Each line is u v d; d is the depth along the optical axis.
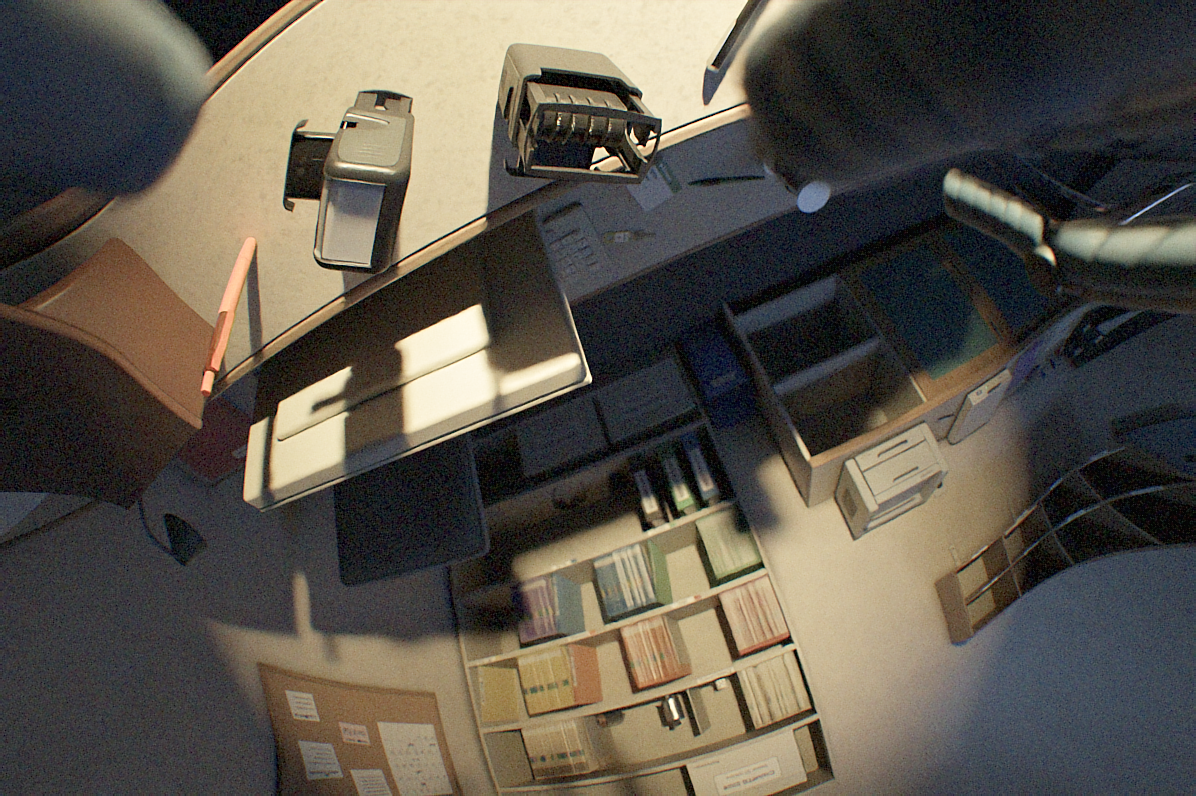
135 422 0.277
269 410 0.510
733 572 1.721
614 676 1.948
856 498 1.671
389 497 1.269
